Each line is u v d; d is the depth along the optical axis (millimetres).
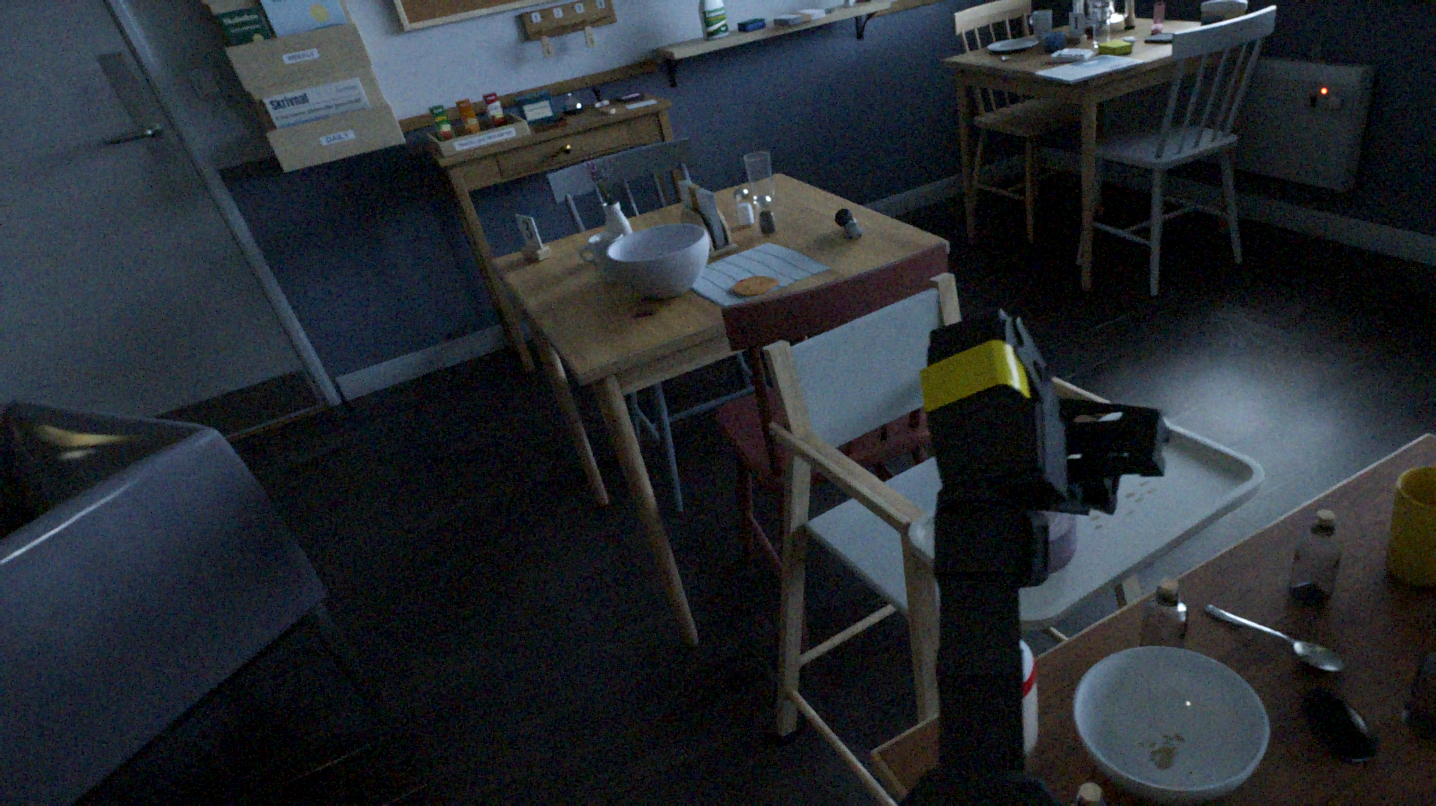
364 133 2914
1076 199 4078
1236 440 2379
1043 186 4291
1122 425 562
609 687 1959
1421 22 2784
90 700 1498
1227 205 3169
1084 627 1904
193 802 1857
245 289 3076
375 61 2982
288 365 3246
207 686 1674
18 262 2752
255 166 2948
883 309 1332
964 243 3828
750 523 2083
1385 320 2786
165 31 2693
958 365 496
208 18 2728
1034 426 456
